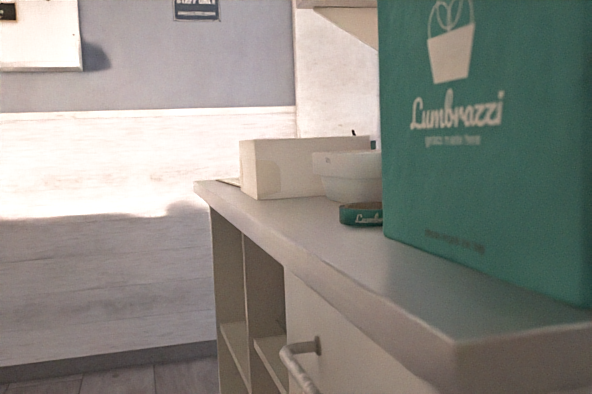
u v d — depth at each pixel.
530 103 0.370
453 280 0.418
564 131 0.341
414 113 0.524
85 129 2.579
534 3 0.360
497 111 0.404
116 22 2.582
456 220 0.466
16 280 2.556
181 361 2.767
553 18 0.345
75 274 2.619
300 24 2.748
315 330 0.614
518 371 0.306
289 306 0.720
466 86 0.439
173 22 2.646
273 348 1.103
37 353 2.604
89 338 2.658
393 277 0.434
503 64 0.394
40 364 2.612
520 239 0.389
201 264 2.764
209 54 2.699
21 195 2.533
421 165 0.518
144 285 2.703
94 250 2.632
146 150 2.655
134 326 2.706
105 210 2.630
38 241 2.567
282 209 0.886
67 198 2.584
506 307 0.349
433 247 0.504
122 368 2.710
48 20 2.495
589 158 0.331
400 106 0.551
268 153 1.036
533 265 0.377
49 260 2.585
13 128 2.503
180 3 2.645
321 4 1.655
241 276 1.702
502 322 0.322
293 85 2.816
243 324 1.682
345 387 0.531
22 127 2.512
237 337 1.572
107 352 2.684
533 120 0.368
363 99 2.861
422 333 0.328
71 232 2.600
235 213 0.954
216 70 2.714
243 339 1.554
